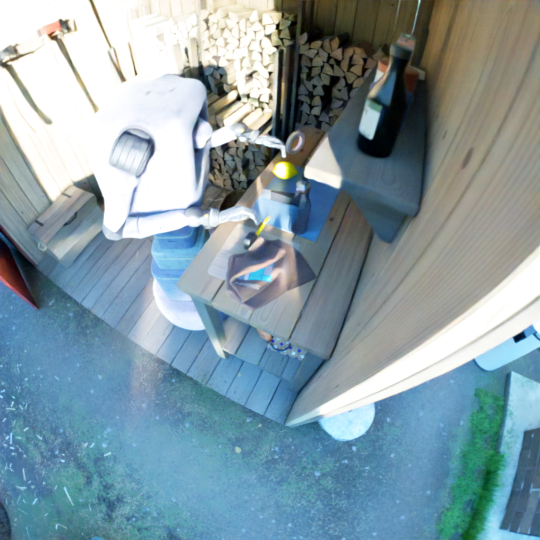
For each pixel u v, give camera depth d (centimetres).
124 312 173.7
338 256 95.3
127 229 88.0
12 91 111.2
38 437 123.1
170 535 102.9
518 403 130.1
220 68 173.8
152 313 174.1
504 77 14.6
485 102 19.0
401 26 122.3
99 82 173.5
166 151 74.1
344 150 44.4
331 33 147.4
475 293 14.4
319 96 163.7
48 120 150.1
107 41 156.4
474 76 23.0
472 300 14.5
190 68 169.3
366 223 104.2
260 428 138.5
